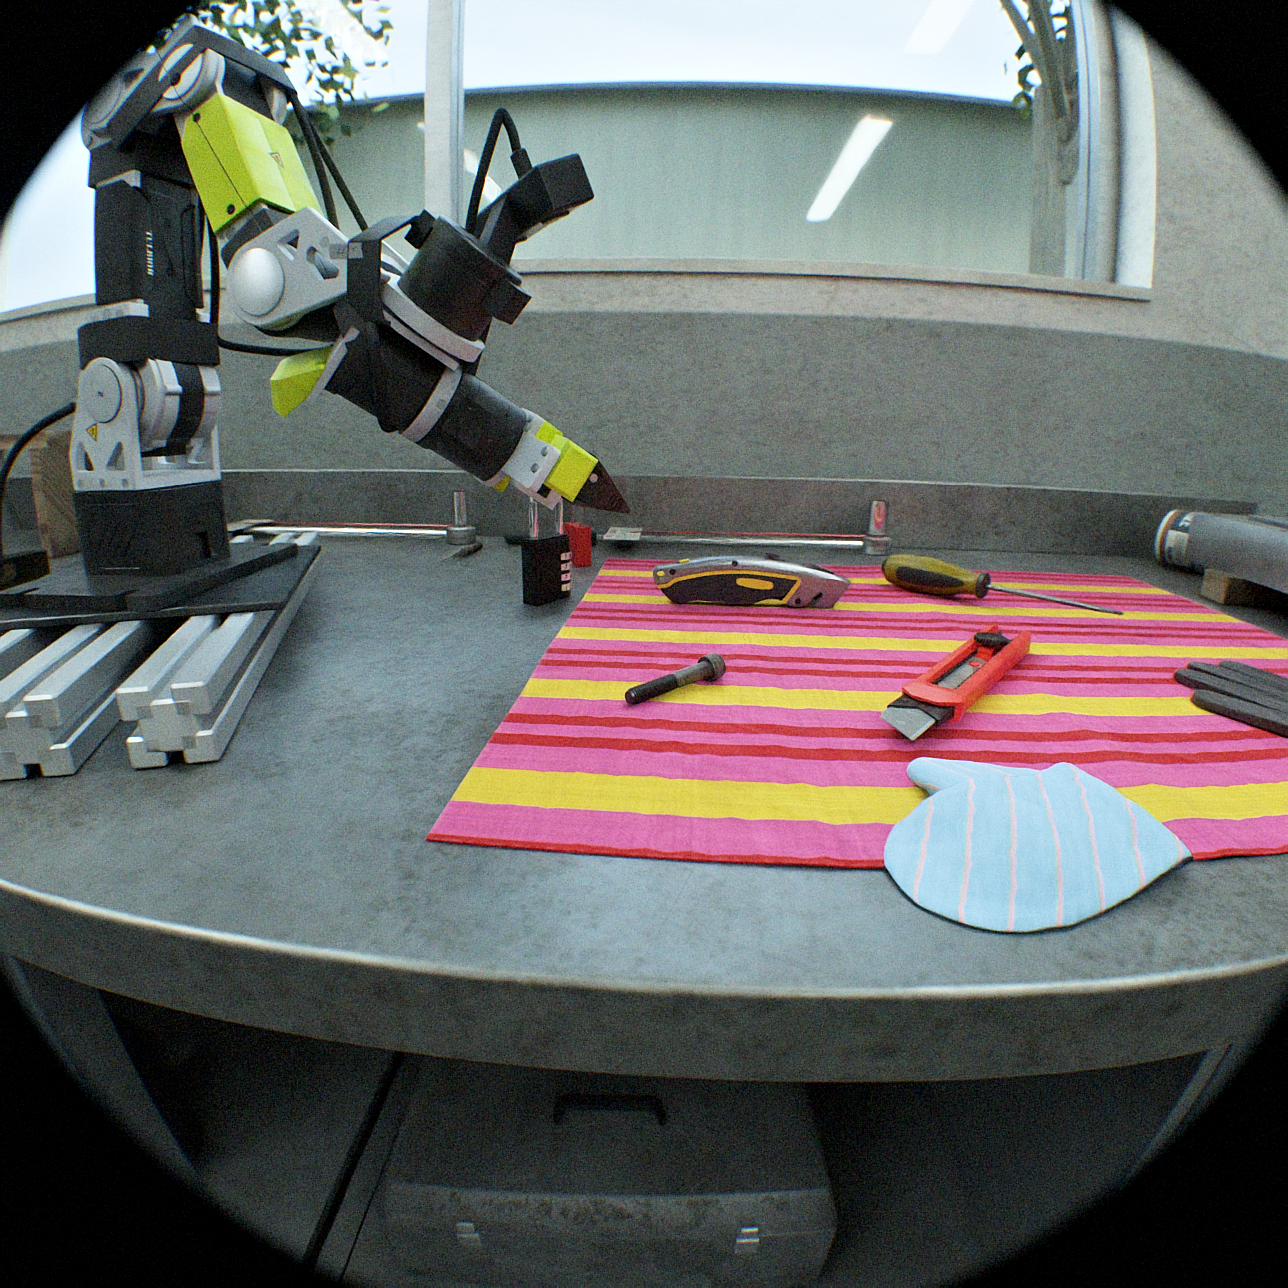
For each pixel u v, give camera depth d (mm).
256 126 350
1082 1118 343
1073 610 574
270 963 185
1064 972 178
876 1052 181
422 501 899
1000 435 860
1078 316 813
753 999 177
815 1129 622
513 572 688
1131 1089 304
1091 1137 328
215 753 286
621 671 411
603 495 433
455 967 183
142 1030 649
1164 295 796
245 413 908
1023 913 200
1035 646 473
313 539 643
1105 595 635
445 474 888
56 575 408
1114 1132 308
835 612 555
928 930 198
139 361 378
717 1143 609
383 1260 598
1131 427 844
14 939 196
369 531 854
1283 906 192
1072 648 469
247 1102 779
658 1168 582
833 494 866
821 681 400
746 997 177
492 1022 185
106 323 365
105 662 309
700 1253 563
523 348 866
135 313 366
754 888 219
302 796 265
